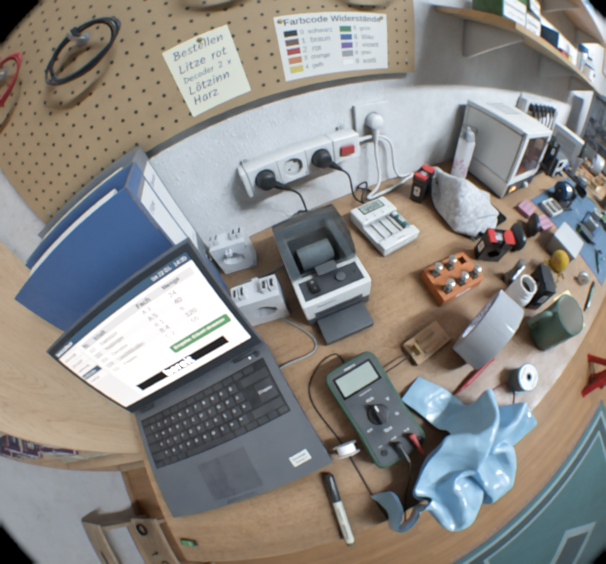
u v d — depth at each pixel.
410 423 0.292
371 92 0.390
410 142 0.535
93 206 0.225
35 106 0.105
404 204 0.553
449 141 0.576
